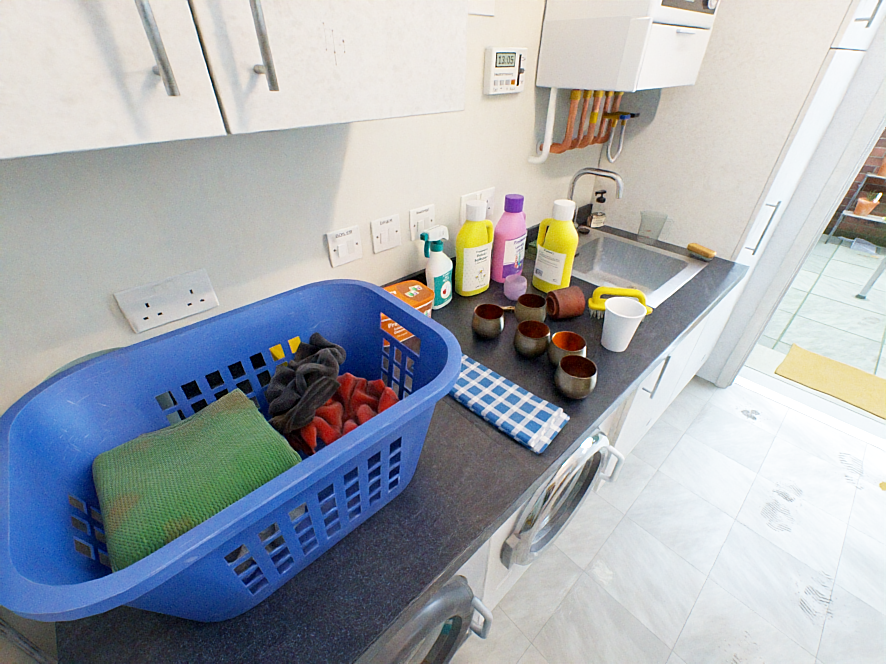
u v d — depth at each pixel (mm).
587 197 1622
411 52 503
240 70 390
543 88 1159
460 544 564
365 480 508
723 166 1267
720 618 1257
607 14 923
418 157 961
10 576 301
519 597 1305
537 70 1110
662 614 1266
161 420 580
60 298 614
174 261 699
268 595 504
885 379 2178
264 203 761
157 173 630
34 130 315
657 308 1094
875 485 1650
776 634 1223
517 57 1002
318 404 553
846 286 3077
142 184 623
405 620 510
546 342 873
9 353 601
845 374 2218
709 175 1304
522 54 1010
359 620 487
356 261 969
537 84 1116
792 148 1162
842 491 1627
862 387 2131
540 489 950
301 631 478
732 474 1691
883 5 1167
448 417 762
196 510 397
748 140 1196
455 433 729
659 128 1357
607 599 1301
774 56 1086
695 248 1363
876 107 1359
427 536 573
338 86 460
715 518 1530
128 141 356
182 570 351
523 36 1022
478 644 1200
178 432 509
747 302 1892
